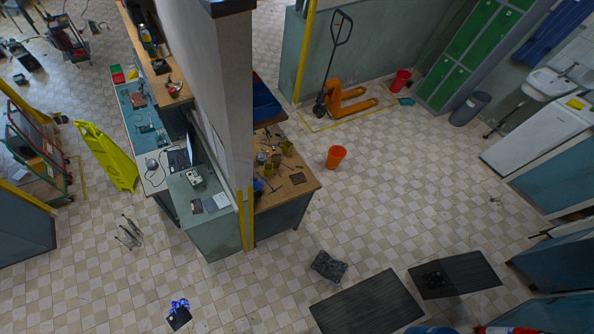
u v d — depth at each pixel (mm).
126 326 2235
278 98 3636
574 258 1918
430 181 2902
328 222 2680
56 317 2283
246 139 962
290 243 2576
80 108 3620
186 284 2400
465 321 2199
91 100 3698
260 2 5006
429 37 3360
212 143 1417
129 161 2699
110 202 2854
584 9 2127
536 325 1786
